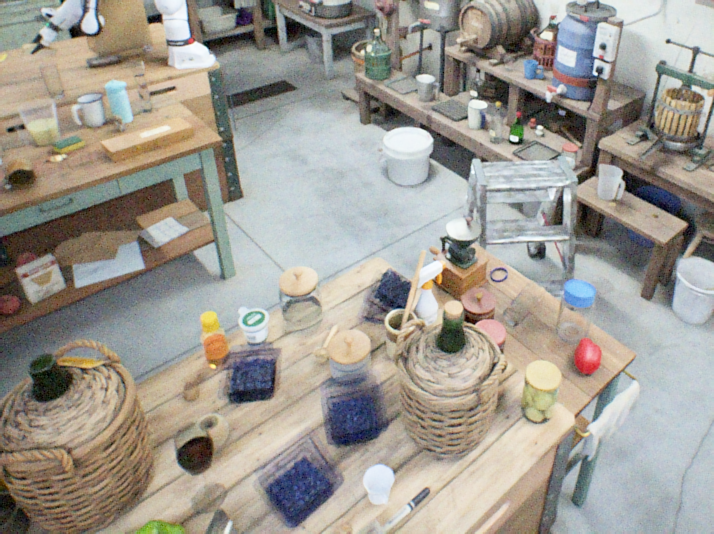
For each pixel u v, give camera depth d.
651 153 2.971
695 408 2.531
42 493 1.092
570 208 2.593
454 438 1.317
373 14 5.147
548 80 3.590
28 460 1.058
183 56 3.109
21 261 2.658
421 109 3.876
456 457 1.379
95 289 2.625
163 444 1.369
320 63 5.400
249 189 3.705
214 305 2.879
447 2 3.939
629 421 2.461
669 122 2.997
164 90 3.114
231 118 4.454
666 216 3.016
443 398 1.252
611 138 3.224
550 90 3.282
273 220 3.457
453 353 1.288
